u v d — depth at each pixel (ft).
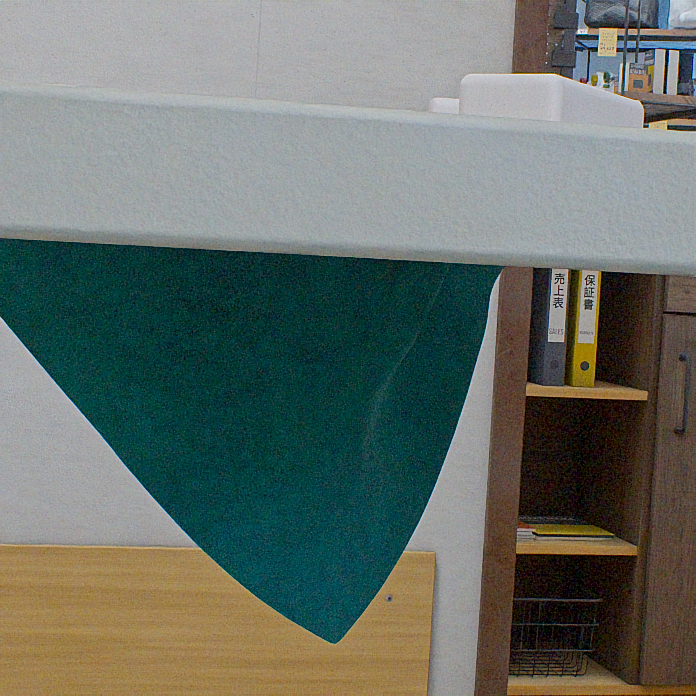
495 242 1.055
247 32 5.801
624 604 10.234
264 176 1.021
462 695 6.116
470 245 1.051
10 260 2.446
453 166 1.046
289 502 2.520
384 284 2.563
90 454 5.776
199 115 1.010
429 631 6.039
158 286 2.481
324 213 1.030
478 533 6.090
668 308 9.947
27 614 5.731
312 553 2.560
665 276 10.148
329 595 2.608
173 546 5.856
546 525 10.448
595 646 10.664
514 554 6.090
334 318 2.528
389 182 1.038
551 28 14.759
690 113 12.533
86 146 0.997
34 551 5.723
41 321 2.462
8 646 5.723
